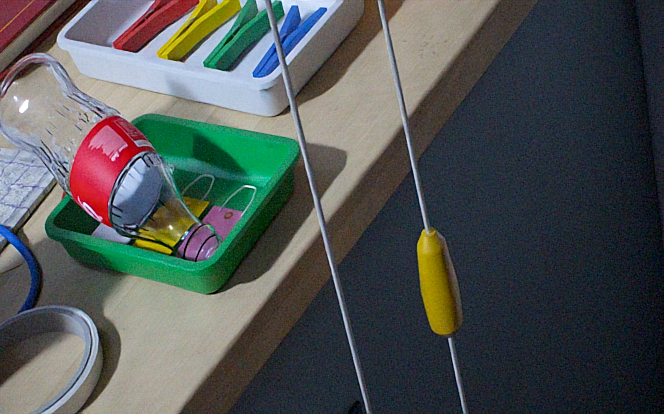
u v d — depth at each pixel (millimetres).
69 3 1146
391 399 976
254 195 896
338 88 967
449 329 852
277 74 938
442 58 959
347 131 929
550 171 1111
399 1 1025
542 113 1088
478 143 1020
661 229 1301
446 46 968
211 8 1075
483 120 1021
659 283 1307
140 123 954
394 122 922
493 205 1049
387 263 949
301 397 894
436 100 947
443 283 838
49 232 890
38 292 895
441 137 980
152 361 820
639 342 1290
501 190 1055
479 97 1013
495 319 1074
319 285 872
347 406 935
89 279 891
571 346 1182
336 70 983
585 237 1175
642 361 1301
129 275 883
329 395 917
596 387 1231
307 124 947
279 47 701
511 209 1071
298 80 966
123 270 878
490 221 1049
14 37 1088
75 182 873
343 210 881
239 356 820
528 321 1116
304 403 897
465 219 1020
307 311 886
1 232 936
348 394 934
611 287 1227
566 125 1122
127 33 1066
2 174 994
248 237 858
